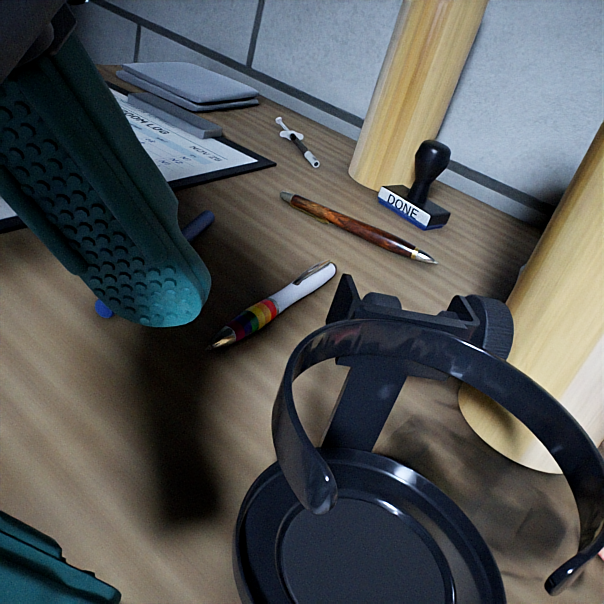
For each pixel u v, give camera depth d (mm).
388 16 632
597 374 245
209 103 632
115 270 142
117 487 211
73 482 208
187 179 456
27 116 109
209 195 449
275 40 730
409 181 557
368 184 558
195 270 144
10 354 252
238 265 370
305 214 467
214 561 196
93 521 197
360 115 685
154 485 215
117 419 237
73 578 95
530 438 269
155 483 216
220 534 206
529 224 597
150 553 193
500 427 276
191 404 256
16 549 85
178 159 485
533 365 258
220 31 779
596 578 233
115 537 194
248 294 344
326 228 454
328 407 277
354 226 451
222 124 611
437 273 438
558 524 251
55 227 132
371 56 656
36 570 88
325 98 708
